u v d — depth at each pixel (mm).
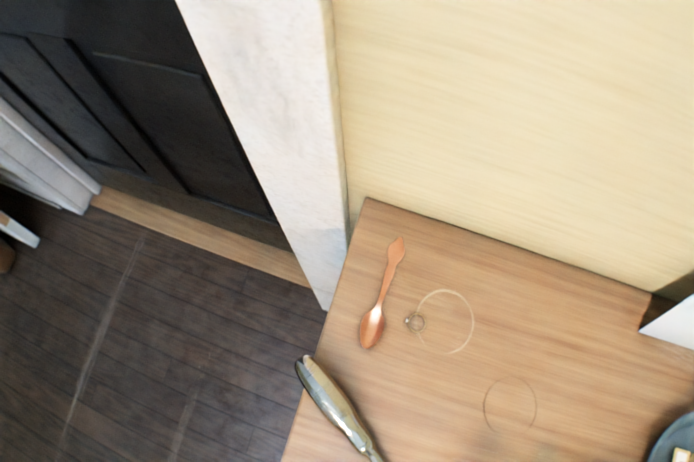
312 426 425
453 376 436
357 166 440
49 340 1303
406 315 456
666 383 422
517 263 469
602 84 230
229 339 1300
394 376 438
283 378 1263
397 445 417
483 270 468
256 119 374
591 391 425
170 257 1380
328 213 530
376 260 474
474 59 254
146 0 458
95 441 1206
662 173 274
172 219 1415
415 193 450
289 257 1367
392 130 359
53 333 1310
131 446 1203
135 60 612
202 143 817
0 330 1313
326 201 496
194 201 1204
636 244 375
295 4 233
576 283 460
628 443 406
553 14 202
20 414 1227
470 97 287
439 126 330
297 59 279
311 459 415
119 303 1338
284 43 268
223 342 1297
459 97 291
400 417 426
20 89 891
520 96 267
